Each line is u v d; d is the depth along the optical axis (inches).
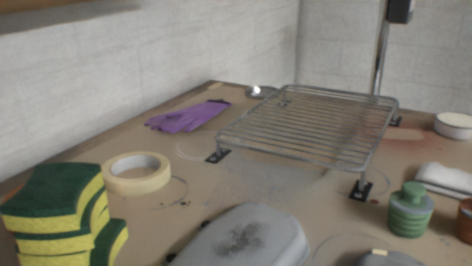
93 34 30.91
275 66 64.13
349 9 64.80
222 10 46.76
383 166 27.70
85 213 15.75
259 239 19.20
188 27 41.53
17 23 25.34
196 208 23.28
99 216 17.94
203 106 37.74
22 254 15.70
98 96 32.55
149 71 37.45
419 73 63.45
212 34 45.83
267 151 25.89
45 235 14.73
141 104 37.34
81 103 31.16
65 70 29.28
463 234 20.17
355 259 19.36
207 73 46.46
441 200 23.86
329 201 23.85
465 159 28.52
